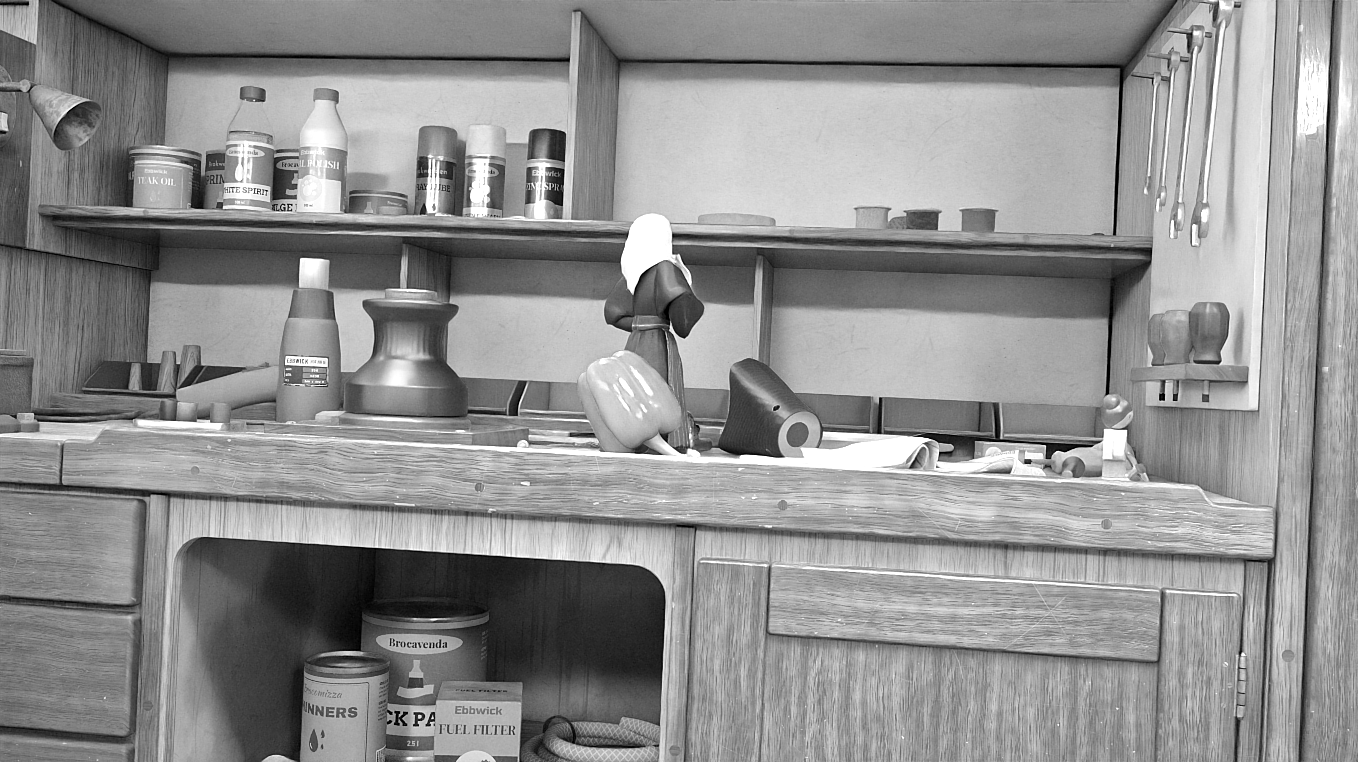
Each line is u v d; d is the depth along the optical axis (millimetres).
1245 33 1213
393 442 1182
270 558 1461
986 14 1668
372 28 1876
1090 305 1890
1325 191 1088
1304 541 1084
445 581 1759
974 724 1115
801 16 1715
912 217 1729
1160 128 1566
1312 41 1087
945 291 1919
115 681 1217
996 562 1124
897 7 1656
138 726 1231
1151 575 1107
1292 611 1085
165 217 1756
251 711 1432
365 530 1202
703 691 1141
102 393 1882
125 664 1216
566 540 1176
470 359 2017
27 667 1229
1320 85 1086
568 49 1944
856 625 1124
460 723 1382
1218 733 1082
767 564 1138
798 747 1136
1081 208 1893
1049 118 1901
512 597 1746
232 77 2075
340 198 1830
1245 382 1161
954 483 1110
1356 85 1072
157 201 1838
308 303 1648
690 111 1973
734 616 1138
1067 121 1897
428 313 1409
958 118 1919
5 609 1234
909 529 1115
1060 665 1106
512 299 2009
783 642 1138
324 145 1811
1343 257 1072
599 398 1232
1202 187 1229
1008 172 1908
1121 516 1091
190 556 1287
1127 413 1244
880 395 1931
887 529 1118
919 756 1121
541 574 1740
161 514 1224
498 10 1753
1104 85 1890
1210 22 1346
